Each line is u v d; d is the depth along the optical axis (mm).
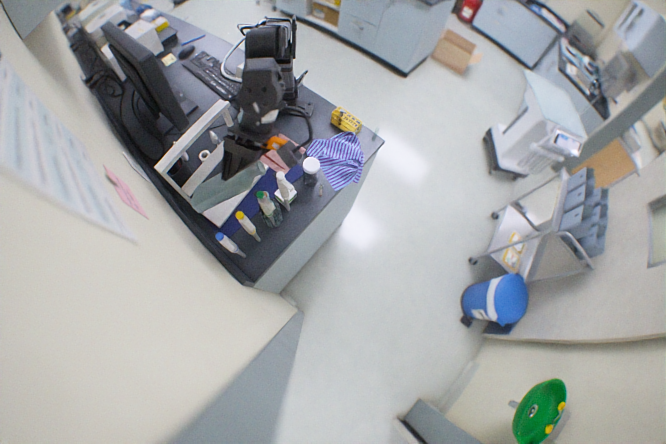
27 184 88
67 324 67
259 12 2625
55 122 190
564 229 934
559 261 1246
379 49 2192
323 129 950
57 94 254
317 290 1612
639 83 882
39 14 136
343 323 1552
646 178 680
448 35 2397
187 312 213
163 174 557
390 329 1556
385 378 1439
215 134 873
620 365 431
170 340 144
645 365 294
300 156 488
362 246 1733
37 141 125
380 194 1873
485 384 1196
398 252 1737
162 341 134
